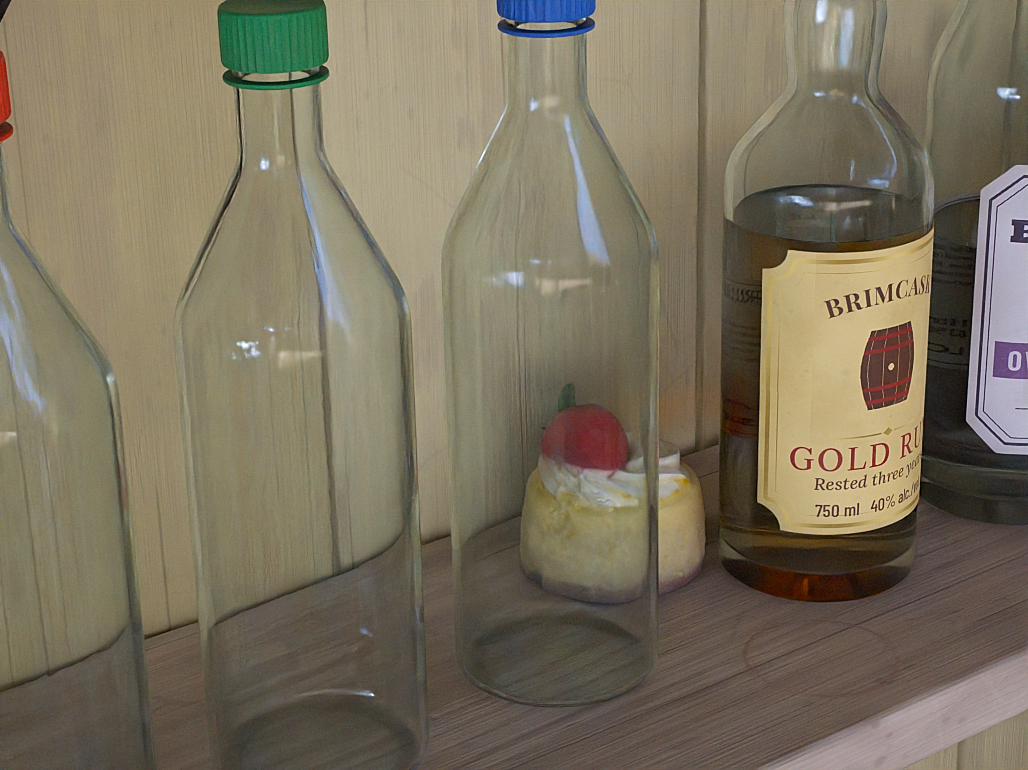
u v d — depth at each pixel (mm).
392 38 820
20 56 729
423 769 733
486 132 861
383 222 843
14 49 727
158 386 800
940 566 866
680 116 921
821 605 837
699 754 738
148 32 755
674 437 978
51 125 743
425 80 835
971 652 800
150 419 803
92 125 752
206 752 747
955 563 868
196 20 765
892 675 785
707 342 973
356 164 827
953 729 785
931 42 1004
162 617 833
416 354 873
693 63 917
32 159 742
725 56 927
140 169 769
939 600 839
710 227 953
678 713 764
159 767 738
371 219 839
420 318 868
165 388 803
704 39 921
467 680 789
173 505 820
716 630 820
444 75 840
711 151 939
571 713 765
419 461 890
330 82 809
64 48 737
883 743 762
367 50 815
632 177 915
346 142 821
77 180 755
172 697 783
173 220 783
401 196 844
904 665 792
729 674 789
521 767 733
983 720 795
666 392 966
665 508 839
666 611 835
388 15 816
